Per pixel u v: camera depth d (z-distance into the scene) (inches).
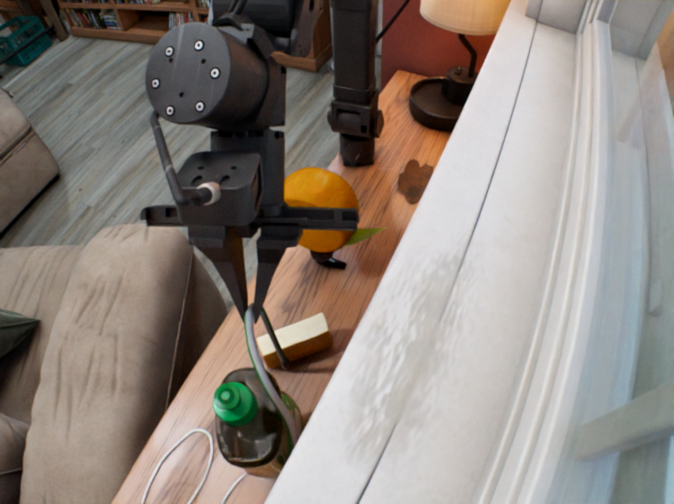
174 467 18.54
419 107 30.38
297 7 10.63
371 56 21.86
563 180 11.87
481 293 10.38
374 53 22.40
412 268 10.85
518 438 7.18
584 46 15.17
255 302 13.30
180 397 20.58
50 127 86.20
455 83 29.82
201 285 43.07
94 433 24.06
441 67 33.73
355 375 9.37
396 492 7.90
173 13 92.58
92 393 25.67
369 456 8.36
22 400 33.32
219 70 8.68
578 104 13.44
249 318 13.20
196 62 8.77
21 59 104.95
